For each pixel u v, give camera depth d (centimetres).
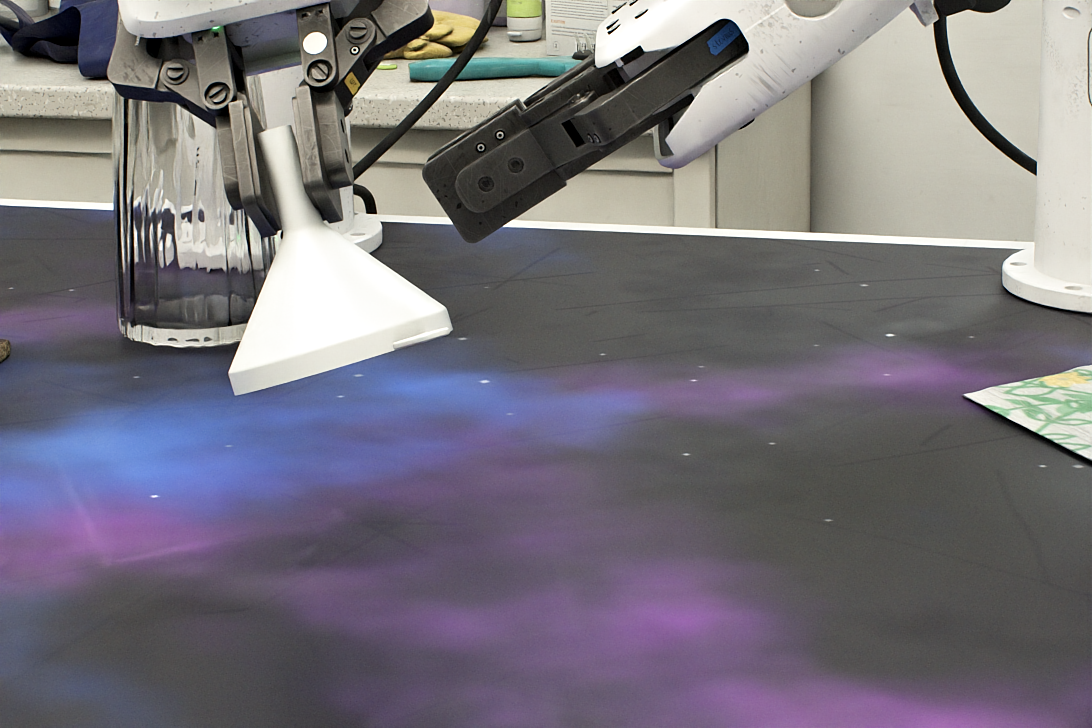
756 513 87.9
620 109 75.3
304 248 81.6
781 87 75.6
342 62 83.4
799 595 79.8
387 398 103.4
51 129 199.2
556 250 130.4
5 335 115.3
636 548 84.5
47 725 70.9
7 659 75.9
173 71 84.2
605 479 92.1
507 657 75.2
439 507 89.3
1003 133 221.4
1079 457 93.4
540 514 88.3
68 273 127.7
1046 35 115.6
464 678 73.6
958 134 222.6
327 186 81.8
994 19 218.8
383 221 138.7
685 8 75.0
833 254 128.0
